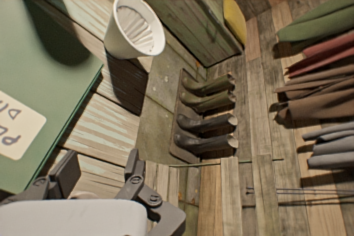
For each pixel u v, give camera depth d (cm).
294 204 111.0
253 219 121.7
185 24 172.1
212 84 175.1
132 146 35.6
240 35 176.7
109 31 32.5
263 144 138.5
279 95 134.5
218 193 144.7
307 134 109.1
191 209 147.7
